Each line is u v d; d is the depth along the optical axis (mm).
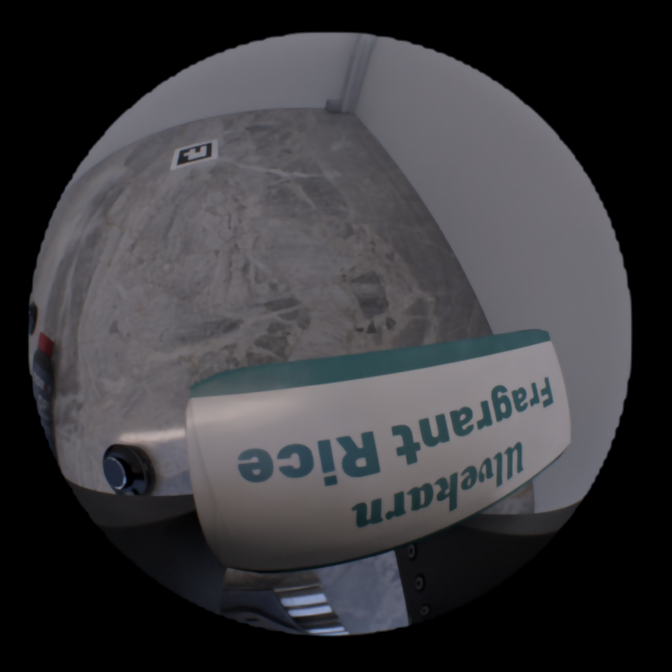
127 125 285
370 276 278
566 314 173
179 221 272
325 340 243
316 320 249
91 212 264
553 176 139
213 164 323
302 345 238
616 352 112
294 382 55
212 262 257
